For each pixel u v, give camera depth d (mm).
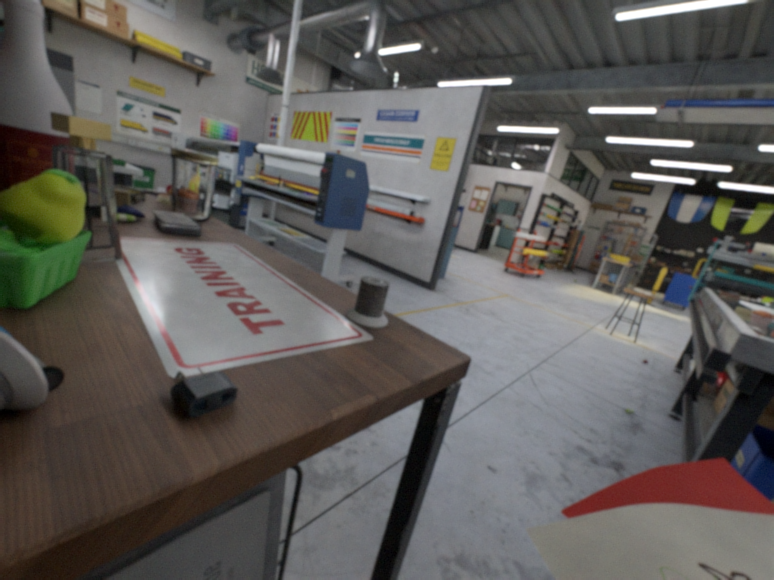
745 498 311
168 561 415
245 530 494
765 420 1816
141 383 222
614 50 4687
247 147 4063
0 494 140
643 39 4355
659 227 11244
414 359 345
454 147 4061
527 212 8875
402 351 357
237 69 6366
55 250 284
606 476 1640
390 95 4704
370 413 265
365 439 1513
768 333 1326
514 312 4311
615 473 1677
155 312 318
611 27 4213
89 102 5119
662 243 11213
